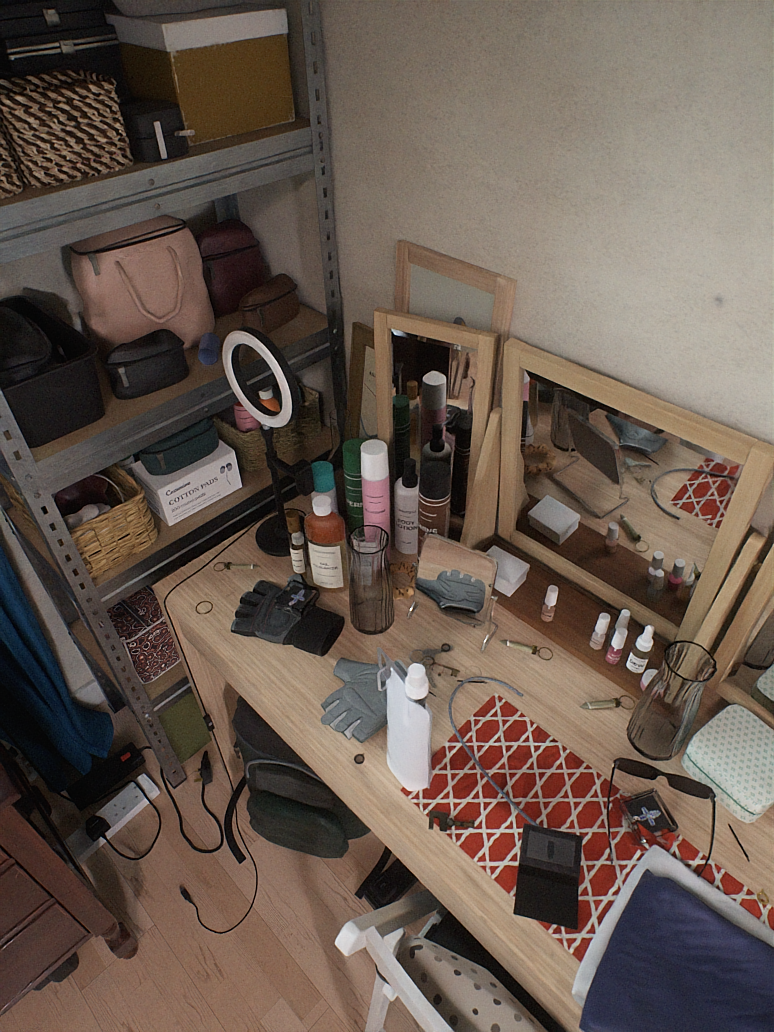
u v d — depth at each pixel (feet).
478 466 3.857
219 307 4.586
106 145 3.058
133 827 5.566
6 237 2.904
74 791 5.687
